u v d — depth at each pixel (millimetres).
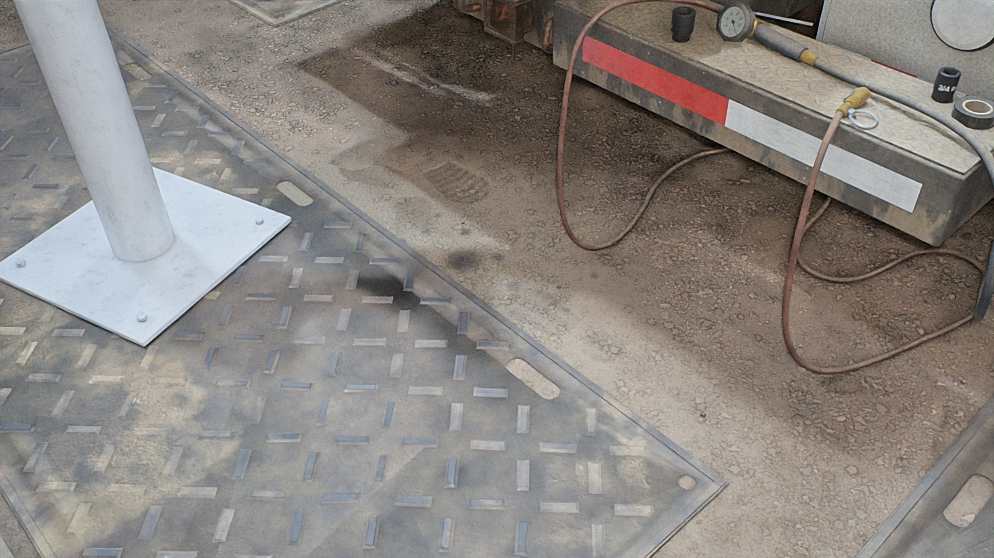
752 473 1568
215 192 2175
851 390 1703
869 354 1770
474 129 2393
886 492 1535
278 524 1507
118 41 2791
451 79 2593
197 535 1495
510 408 1681
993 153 1295
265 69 2655
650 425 1645
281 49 2744
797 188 2174
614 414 1666
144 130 2414
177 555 1465
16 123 2451
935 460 1582
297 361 1780
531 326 1845
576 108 2462
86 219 2106
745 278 1939
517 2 1865
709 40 1549
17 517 1529
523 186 2202
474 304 1891
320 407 1688
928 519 1490
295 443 1631
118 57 2715
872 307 1866
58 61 1670
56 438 1651
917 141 1310
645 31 1578
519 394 1706
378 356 1786
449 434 1639
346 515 1517
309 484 1565
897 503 1519
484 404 1689
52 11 1609
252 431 1653
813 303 1878
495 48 2724
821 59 1455
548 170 2249
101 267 1979
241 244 2028
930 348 1778
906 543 1458
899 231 2047
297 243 2051
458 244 2043
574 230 2073
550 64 2644
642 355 1779
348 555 1461
